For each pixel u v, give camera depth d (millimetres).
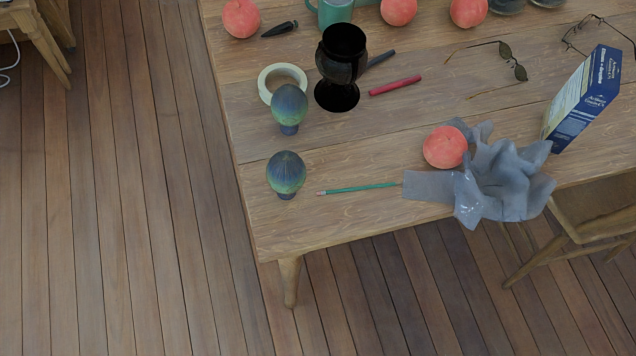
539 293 1631
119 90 1899
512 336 1559
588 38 1148
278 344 1503
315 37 1095
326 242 873
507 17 1163
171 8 2114
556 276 1662
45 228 1625
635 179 1325
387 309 1574
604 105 837
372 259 1648
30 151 1753
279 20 1111
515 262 1543
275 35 1083
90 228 1635
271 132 972
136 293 1546
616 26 1173
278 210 895
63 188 1695
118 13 2082
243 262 1615
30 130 1793
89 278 1558
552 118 958
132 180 1726
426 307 1585
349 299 1581
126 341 1478
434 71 1071
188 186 1729
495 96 1050
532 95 1058
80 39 2004
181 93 1911
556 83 1078
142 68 1955
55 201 1671
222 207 1701
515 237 1719
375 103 1021
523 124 1021
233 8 1020
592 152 999
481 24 1147
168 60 1982
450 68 1078
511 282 1576
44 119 1819
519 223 1493
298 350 1498
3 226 1619
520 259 1682
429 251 1675
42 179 1706
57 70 1773
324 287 1594
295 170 805
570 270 1675
